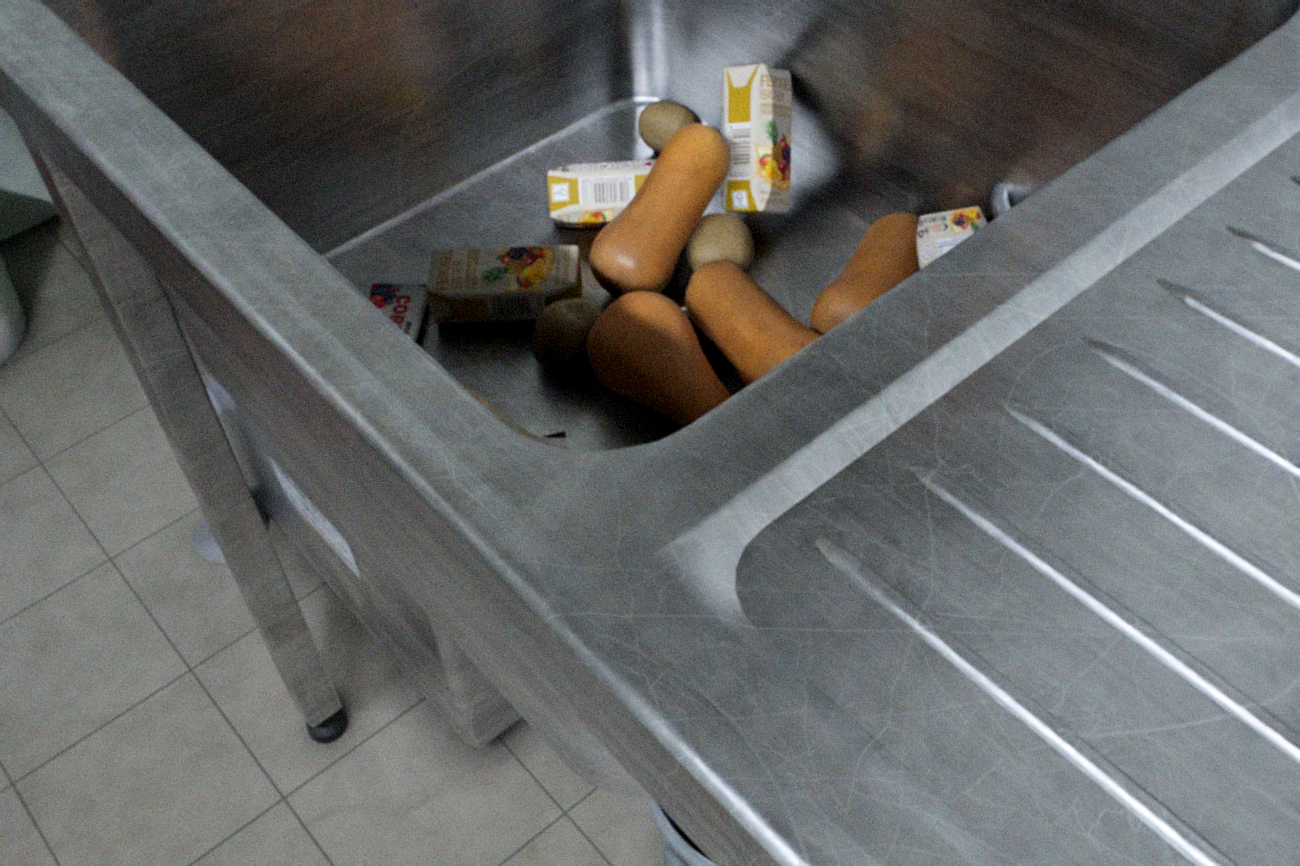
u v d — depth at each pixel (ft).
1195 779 1.149
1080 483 1.378
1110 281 1.587
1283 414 1.431
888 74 2.796
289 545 4.934
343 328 1.559
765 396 1.454
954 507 1.364
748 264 2.919
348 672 4.546
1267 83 1.814
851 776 1.143
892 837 1.104
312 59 2.798
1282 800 1.133
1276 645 1.237
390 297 2.922
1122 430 1.426
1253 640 1.241
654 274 2.818
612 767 2.051
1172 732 1.181
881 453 1.418
